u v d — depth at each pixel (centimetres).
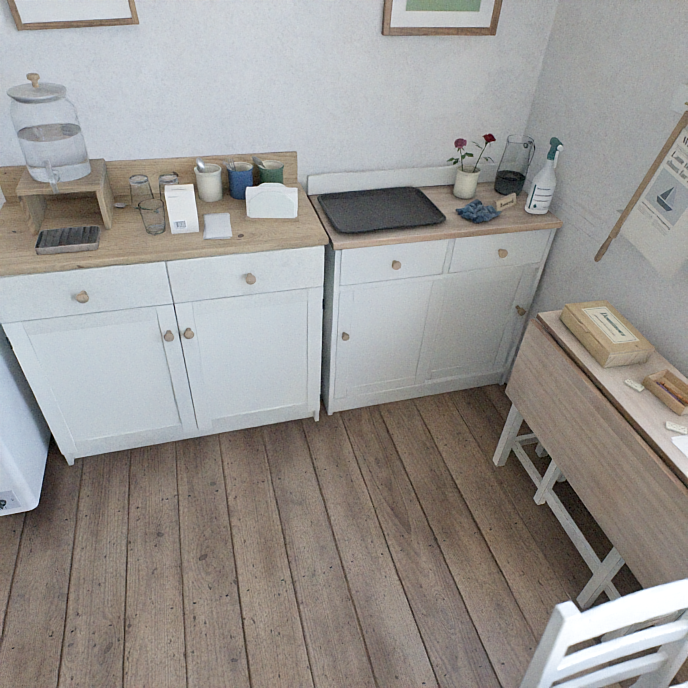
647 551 136.4
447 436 225.9
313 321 190.6
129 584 171.5
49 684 149.0
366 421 230.2
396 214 193.2
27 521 186.6
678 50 145.5
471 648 161.6
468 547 187.1
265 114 184.4
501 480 209.9
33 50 155.3
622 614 88.6
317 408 220.8
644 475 133.8
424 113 199.9
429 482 207.4
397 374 227.8
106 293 161.3
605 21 168.4
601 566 159.6
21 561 175.5
